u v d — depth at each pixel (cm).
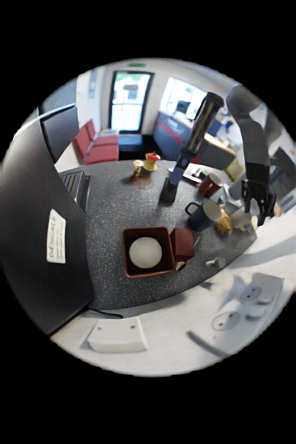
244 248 34.0
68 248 13.6
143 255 20.8
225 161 116.2
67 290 8.9
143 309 17.4
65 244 12.9
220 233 33.4
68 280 10.4
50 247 8.6
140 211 31.3
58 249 10.4
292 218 16.6
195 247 29.7
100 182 33.1
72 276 12.0
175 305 16.5
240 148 175.7
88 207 28.2
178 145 146.4
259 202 15.4
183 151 20.5
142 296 20.9
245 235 37.6
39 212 7.2
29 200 5.3
